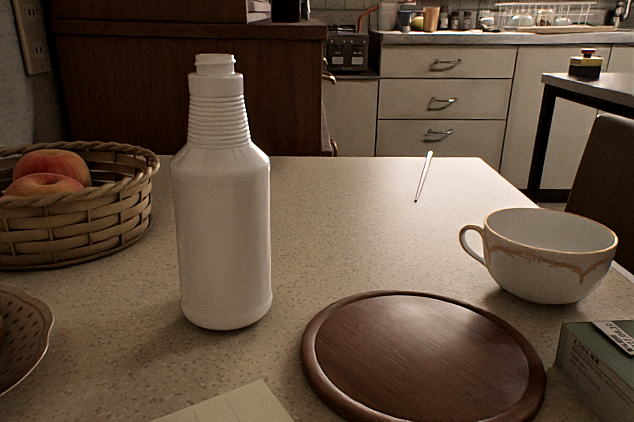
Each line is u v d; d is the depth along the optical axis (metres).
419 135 2.681
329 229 0.586
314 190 0.714
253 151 0.368
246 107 0.957
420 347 0.364
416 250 0.537
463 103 2.627
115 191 0.490
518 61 2.561
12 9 0.823
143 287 0.460
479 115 2.649
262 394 0.331
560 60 2.562
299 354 0.372
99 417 0.315
